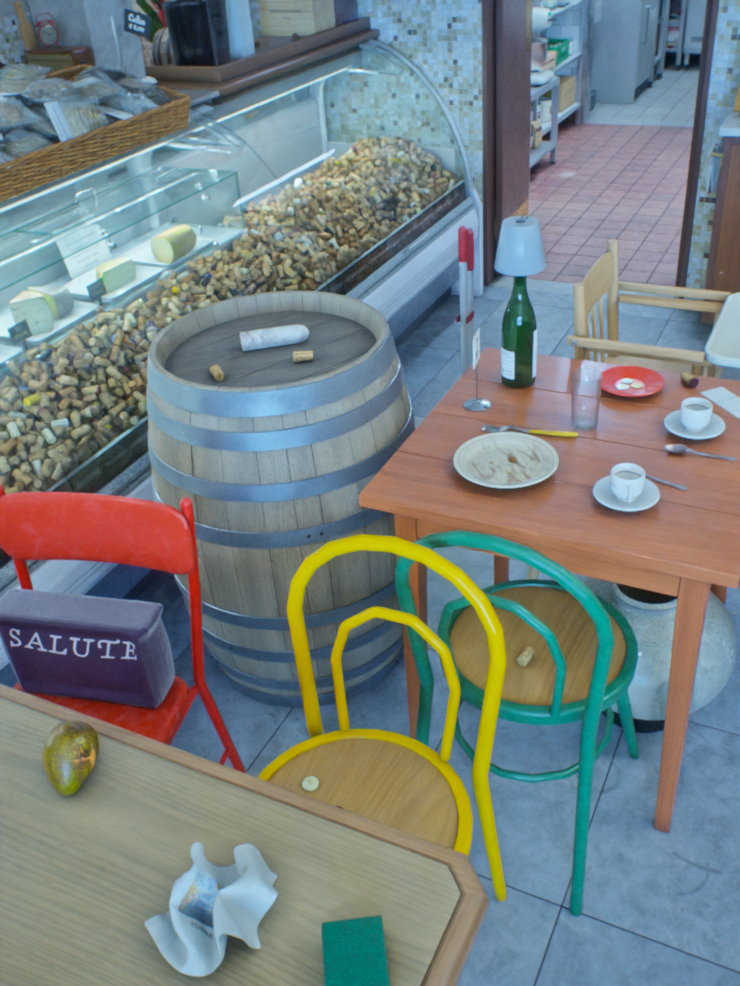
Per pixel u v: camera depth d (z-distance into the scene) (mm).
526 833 2066
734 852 1992
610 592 2193
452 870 1142
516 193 4787
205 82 3425
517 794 2154
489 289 4715
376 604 2250
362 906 1108
